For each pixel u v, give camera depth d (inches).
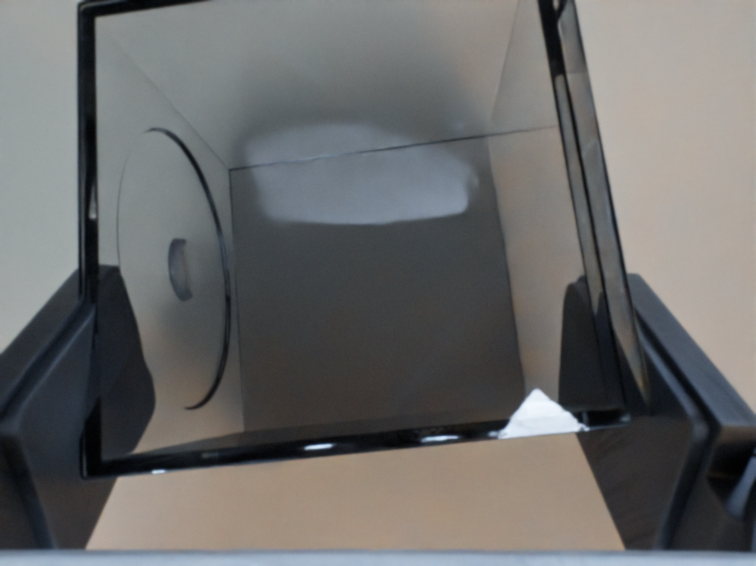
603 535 5.84
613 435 3.76
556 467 5.99
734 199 6.34
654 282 6.25
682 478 2.99
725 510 2.74
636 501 3.44
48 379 3.08
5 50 7.46
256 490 6.20
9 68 7.41
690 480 3.00
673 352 3.26
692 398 3.00
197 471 6.29
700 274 6.23
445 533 5.97
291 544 6.07
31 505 3.02
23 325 6.76
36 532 3.12
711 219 6.32
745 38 6.67
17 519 2.95
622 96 6.66
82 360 3.45
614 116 6.63
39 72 7.36
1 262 6.93
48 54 7.40
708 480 2.89
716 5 6.77
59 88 7.30
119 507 6.29
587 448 4.18
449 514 6.00
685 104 6.58
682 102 6.59
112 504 6.30
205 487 6.25
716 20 6.74
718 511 2.79
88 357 3.50
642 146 6.54
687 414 2.91
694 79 6.63
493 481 6.02
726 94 6.57
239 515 6.17
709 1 6.79
